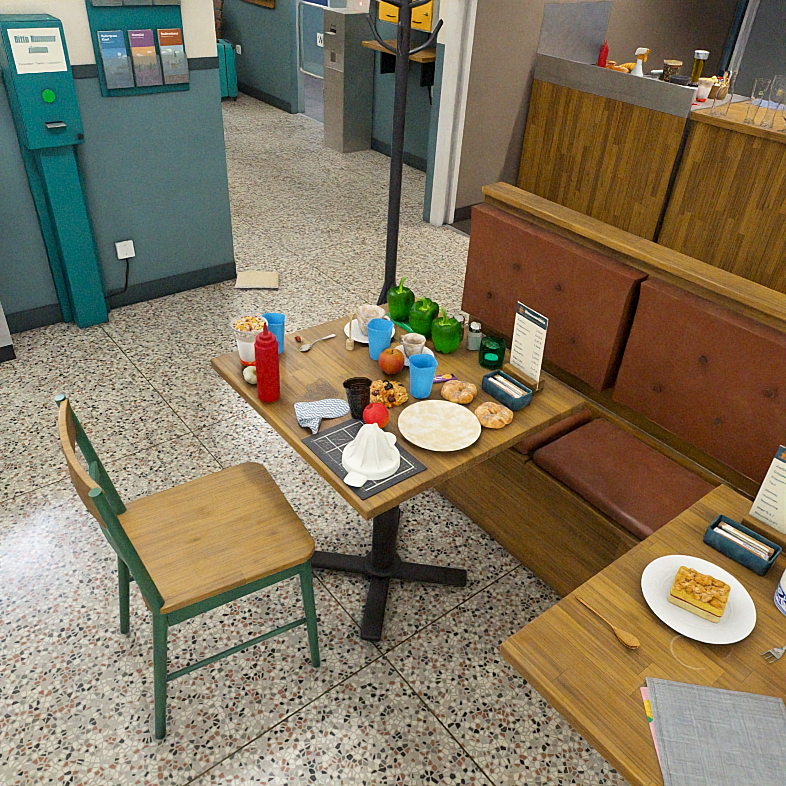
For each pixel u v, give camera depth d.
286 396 1.734
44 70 2.729
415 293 3.902
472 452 1.596
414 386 1.735
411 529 2.418
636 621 1.237
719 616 1.222
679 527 1.436
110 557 2.244
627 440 2.125
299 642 2.026
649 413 2.122
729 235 3.947
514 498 2.239
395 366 1.802
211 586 1.602
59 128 2.858
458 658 2.013
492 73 4.393
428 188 4.678
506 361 1.930
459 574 2.221
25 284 3.241
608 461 2.037
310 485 2.571
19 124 2.837
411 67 5.441
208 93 3.344
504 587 2.234
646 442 2.219
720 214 3.949
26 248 3.169
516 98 4.627
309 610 1.820
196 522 1.761
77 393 2.954
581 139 4.468
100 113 3.092
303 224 4.637
